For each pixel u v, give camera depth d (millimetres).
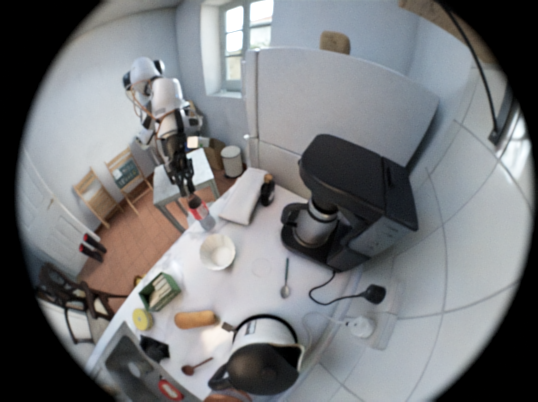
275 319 320
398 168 262
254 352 139
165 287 310
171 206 1606
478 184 70
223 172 2033
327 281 407
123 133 1177
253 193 545
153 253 1190
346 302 320
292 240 463
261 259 452
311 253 436
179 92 283
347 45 295
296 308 353
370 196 201
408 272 179
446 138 166
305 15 496
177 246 449
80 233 733
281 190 647
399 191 214
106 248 1047
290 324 320
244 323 304
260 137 581
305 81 338
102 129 856
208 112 1733
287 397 125
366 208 198
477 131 64
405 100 219
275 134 531
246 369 115
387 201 197
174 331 255
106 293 512
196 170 874
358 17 354
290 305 359
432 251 143
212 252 452
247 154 757
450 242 108
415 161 324
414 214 181
